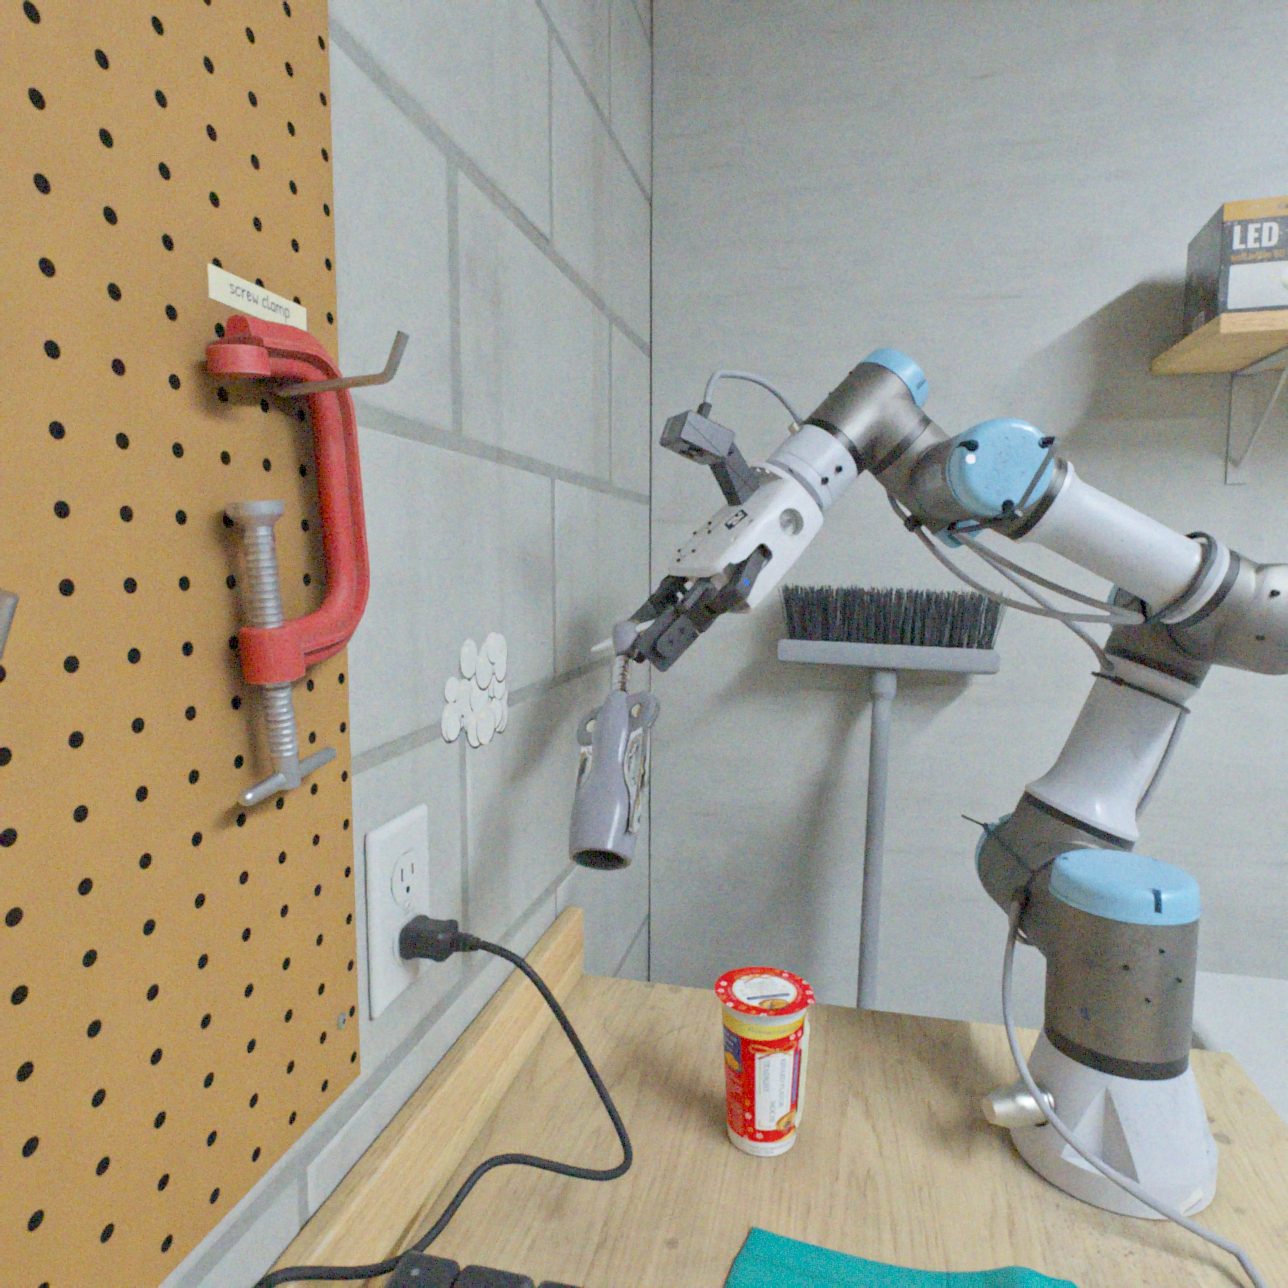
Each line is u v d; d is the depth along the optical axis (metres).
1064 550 0.579
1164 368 0.981
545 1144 0.606
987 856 0.723
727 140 1.115
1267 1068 0.781
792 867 1.183
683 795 1.211
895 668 1.051
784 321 1.118
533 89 0.722
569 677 0.860
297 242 0.388
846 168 1.083
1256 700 1.028
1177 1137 0.541
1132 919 0.539
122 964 0.303
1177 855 1.064
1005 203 1.043
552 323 0.785
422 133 0.543
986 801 1.113
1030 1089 0.561
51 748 0.274
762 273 1.119
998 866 0.697
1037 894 0.624
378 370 0.499
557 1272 0.497
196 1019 0.338
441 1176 0.557
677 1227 0.530
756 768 1.182
